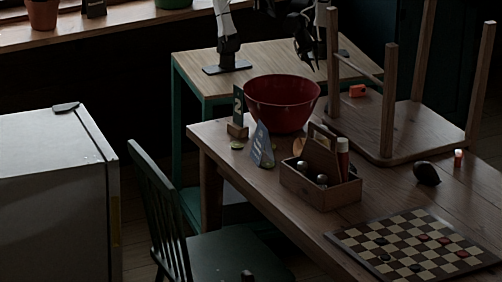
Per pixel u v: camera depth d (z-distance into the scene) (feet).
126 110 19.587
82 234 14.443
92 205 14.321
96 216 14.391
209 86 16.316
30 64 18.708
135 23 18.132
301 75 16.471
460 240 12.823
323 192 13.429
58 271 14.567
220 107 20.167
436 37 19.221
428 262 12.490
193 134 15.453
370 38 19.622
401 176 14.170
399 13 18.824
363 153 14.614
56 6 17.862
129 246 17.807
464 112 19.949
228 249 14.796
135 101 19.580
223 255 14.684
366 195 13.830
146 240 17.927
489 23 14.165
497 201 13.563
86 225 14.408
